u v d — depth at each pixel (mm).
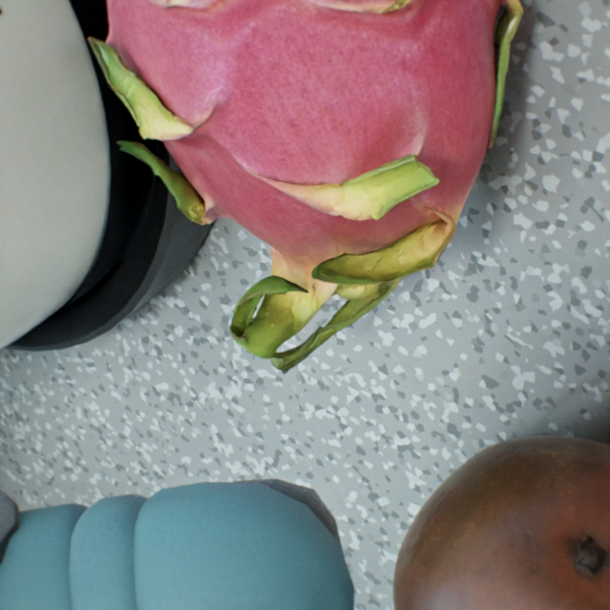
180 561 77
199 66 266
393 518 409
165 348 428
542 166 325
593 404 350
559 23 305
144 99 278
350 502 416
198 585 77
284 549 79
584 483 313
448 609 310
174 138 276
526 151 326
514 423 367
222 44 262
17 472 505
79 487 488
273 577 77
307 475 420
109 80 279
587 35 303
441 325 365
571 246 331
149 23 269
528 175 328
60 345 416
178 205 308
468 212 343
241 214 293
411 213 290
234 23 260
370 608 434
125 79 278
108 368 447
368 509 413
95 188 352
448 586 311
